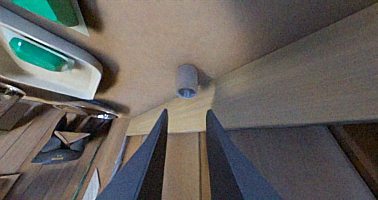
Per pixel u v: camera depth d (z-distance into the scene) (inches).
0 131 31.91
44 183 37.69
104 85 7.35
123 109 13.14
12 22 2.96
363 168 2.33
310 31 3.36
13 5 3.01
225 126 4.37
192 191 5.21
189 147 6.51
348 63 2.56
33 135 38.87
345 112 2.32
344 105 2.37
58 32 3.73
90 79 6.42
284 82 3.41
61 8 2.50
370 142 2.38
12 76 5.64
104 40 3.97
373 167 2.25
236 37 3.65
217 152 2.04
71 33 3.75
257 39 3.69
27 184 35.20
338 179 2.48
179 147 7.21
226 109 4.66
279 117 3.16
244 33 3.51
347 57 2.61
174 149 7.53
